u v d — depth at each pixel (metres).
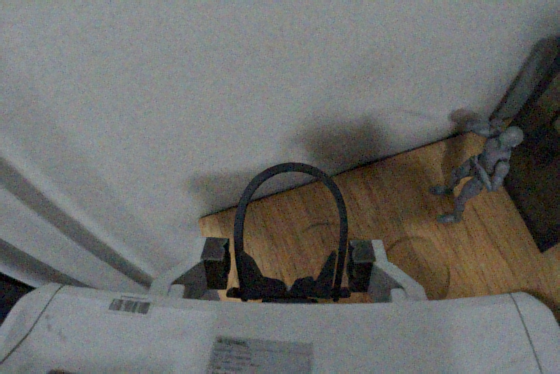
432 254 0.354
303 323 0.116
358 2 0.204
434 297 0.335
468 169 0.312
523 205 0.351
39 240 0.315
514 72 0.332
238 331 0.113
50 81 0.177
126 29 0.171
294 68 0.240
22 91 0.174
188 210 0.364
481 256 0.350
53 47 0.160
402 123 0.352
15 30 0.141
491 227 0.362
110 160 0.257
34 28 0.146
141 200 0.318
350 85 0.275
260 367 0.101
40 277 0.251
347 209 0.378
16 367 0.089
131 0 0.157
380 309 0.120
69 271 0.398
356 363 0.102
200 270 0.156
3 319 0.280
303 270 0.353
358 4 0.205
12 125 0.190
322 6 0.200
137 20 0.169
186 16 0.178
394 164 0.398
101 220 0.324
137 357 0.102
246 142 0.297
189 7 0.173
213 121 0.261
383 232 0.366
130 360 0.101
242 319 0.117
